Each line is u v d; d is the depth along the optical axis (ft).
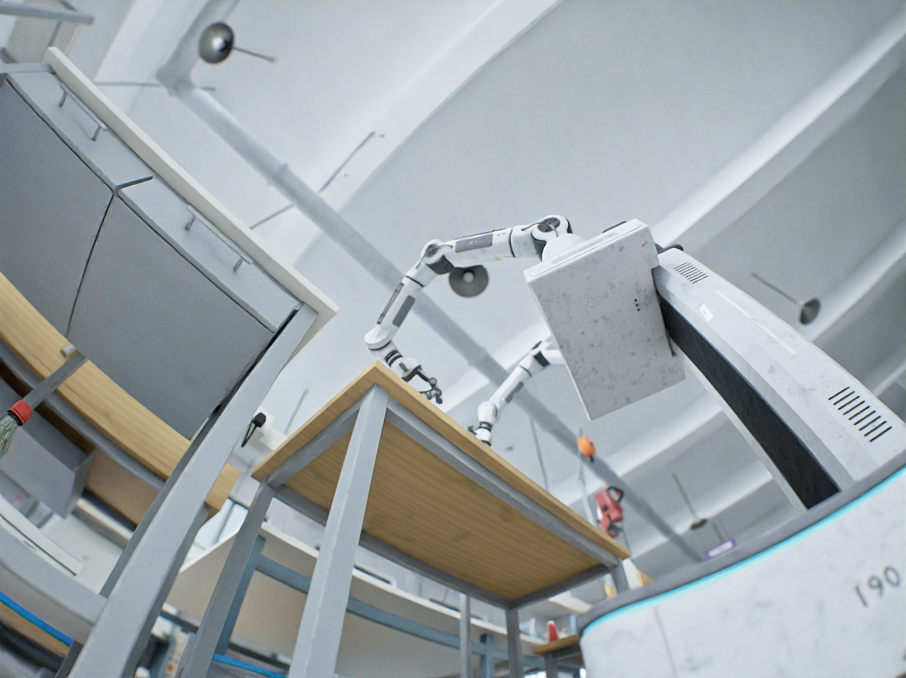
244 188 12.117
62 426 3.162
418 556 3.865
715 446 18.065
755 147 10.513
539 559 3.891
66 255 1.997
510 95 10.650
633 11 9.046
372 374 2.641
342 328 14.820
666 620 0.838
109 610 0.793
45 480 2.905
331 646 1.220
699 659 0.703
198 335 2.293
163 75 7.542
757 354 1.737
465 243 3.957
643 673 0.752
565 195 12.150
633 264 2.820
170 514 1.170
